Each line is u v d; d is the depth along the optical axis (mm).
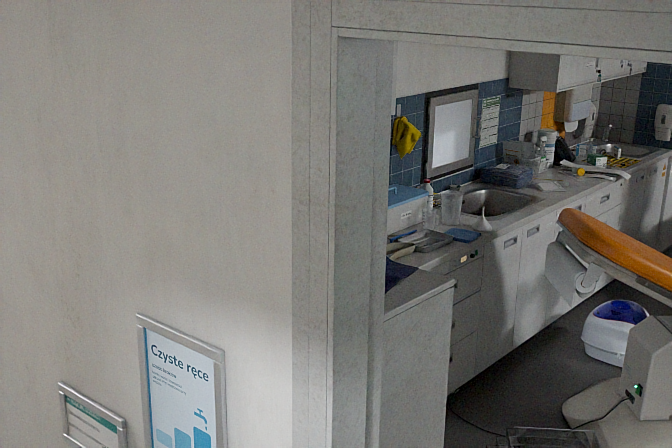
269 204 1232
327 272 1167
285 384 1305
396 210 3846
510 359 4529
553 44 862
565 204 4510
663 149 5811
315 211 1154
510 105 5004
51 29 1518
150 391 1570
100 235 1572
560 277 3565
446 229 3948
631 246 3387
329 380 1216
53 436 1917
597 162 5211
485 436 3777
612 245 3293
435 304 1918
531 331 4576
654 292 3419
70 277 1687
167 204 1404
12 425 2060
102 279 1605
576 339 4788
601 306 4540
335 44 1059
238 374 1382
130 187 1466
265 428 1367
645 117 5876
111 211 1526
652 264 3312
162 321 1498
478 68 4628
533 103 5240
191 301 1423
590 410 3888
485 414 3964
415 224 4018
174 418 1535
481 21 911
